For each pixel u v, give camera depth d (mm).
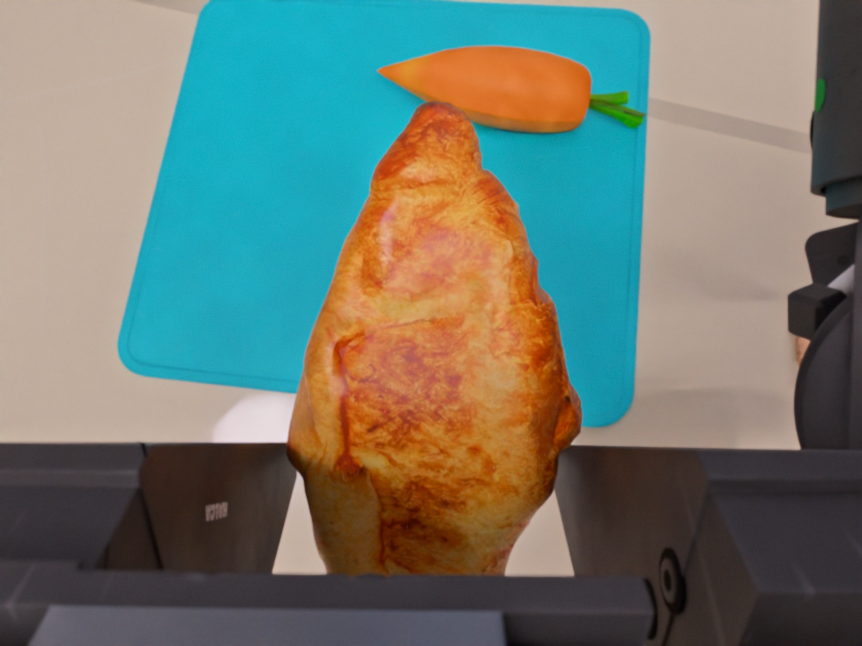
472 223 142
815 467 79
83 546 70
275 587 62
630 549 107
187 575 63
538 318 142
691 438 329
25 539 71
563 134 376
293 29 410
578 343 344
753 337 339
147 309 370
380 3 409
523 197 368
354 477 146
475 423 143
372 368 144
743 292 346
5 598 60
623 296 349
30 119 412
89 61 420
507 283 142
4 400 366
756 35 384
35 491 77
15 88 420
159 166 395
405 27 403
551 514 326
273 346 358
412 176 144
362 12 409
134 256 382
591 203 364
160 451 84
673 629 89
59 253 386
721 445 327
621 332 344
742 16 388
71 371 367
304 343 357
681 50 385
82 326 373
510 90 342
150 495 81
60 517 74
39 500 76
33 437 359
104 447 81
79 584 62
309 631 58
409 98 390
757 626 69
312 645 57
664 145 371
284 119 394
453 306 144
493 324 141
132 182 394
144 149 399
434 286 143
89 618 59
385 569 148
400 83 361
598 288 351
